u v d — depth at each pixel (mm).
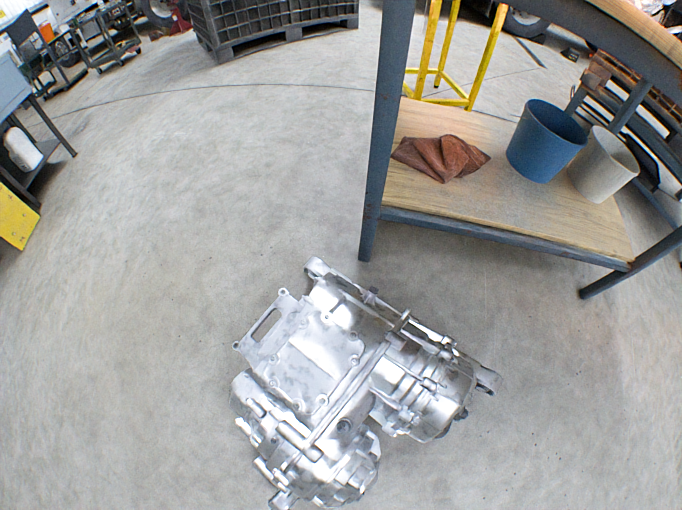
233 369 702
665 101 568
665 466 356
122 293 803
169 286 824
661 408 500
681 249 894
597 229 589
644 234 943
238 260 875
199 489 512
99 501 408
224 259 876
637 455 435
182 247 899
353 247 899
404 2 224
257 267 863
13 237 812
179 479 519
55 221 985
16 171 1024
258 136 1196
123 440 551
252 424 471
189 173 1088
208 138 1209
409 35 262
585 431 548
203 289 822
